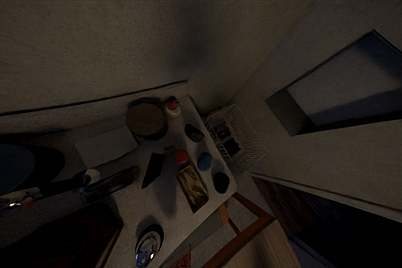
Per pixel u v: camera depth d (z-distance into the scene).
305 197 1.575
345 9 0.438
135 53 0.276
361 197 0.620
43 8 0.187
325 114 0.641
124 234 0.331
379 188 0.559
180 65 0.375
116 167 0.369
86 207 0.320
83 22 0.207
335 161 0.621
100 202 0.337
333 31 0.466
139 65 0.307
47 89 0.275
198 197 0.402
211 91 0.697
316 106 0.655
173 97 0.481
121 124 0.412
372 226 1.697
